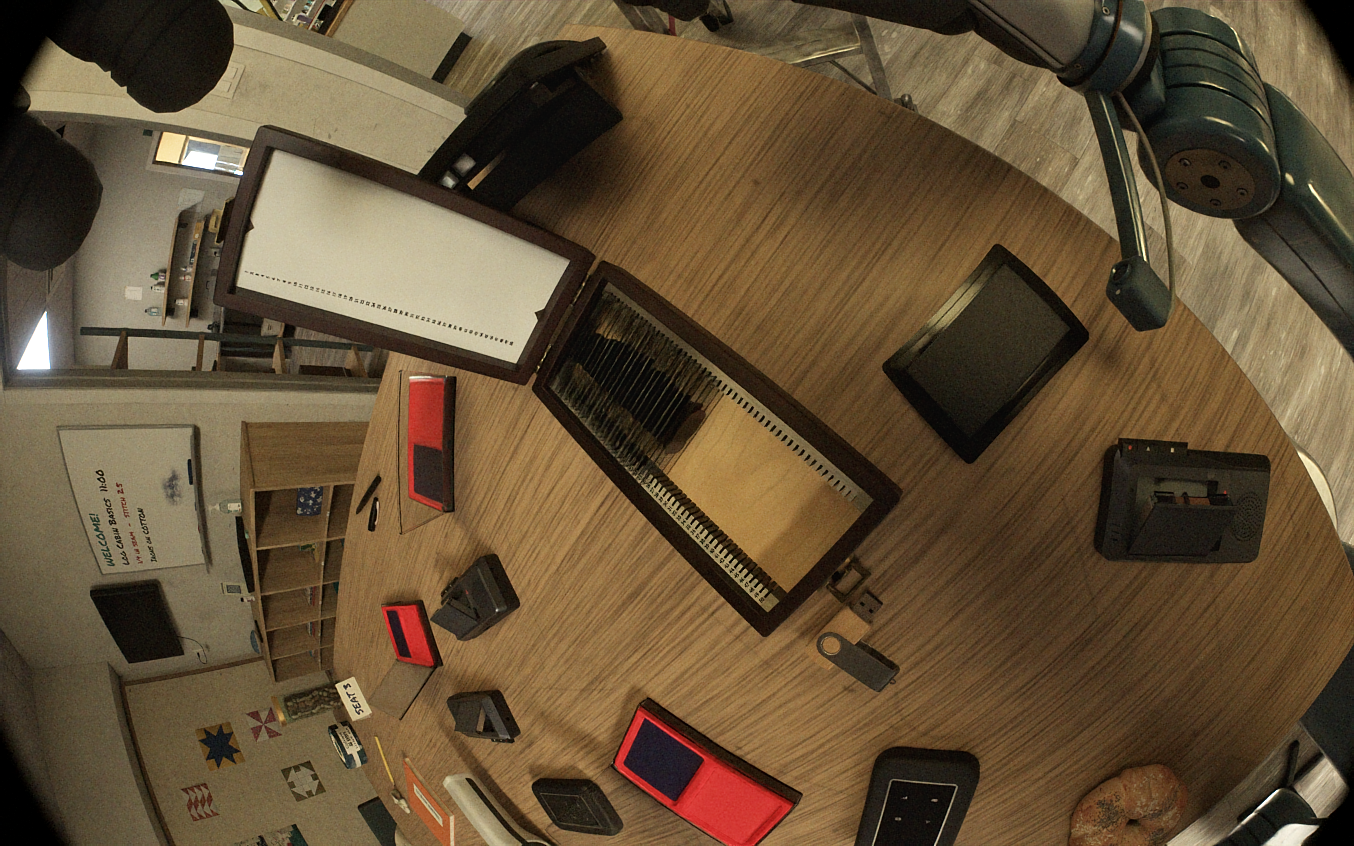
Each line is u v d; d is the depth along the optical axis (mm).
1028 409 187
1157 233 563
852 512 232
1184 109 69
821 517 241
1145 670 140
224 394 1205
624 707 319
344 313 229
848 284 234
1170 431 143
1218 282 482
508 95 201
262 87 689
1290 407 373
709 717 281
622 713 321
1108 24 67
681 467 285
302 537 1559
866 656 219
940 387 195
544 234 260
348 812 1656
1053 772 161
